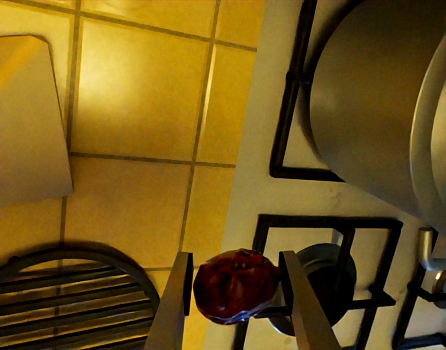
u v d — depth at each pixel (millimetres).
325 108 365
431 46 265
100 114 324
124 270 354
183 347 428
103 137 330
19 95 257
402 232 562
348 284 518
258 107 420
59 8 290
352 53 336
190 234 389
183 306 167
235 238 460
